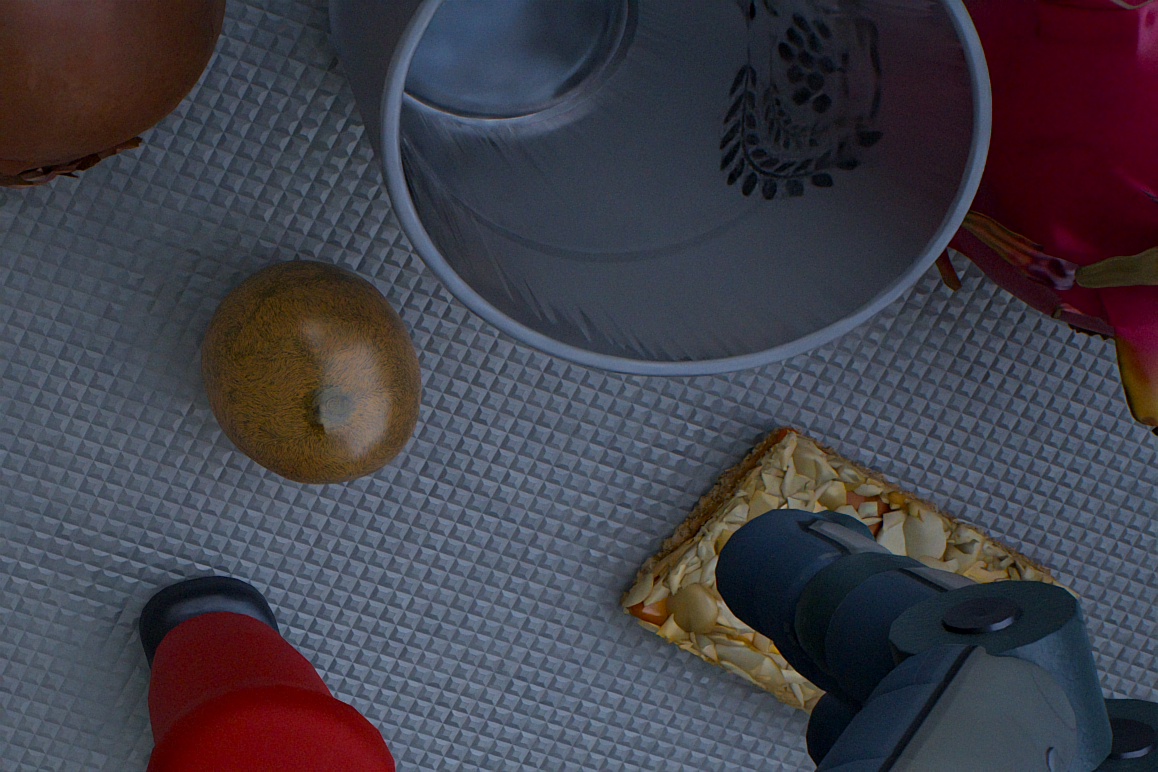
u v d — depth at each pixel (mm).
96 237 585
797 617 238
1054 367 620
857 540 242
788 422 619
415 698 639
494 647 636
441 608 630
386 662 634
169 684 553
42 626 622
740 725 651
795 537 244
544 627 635
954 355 616
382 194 587
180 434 606
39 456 605
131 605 622
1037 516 636
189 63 513
